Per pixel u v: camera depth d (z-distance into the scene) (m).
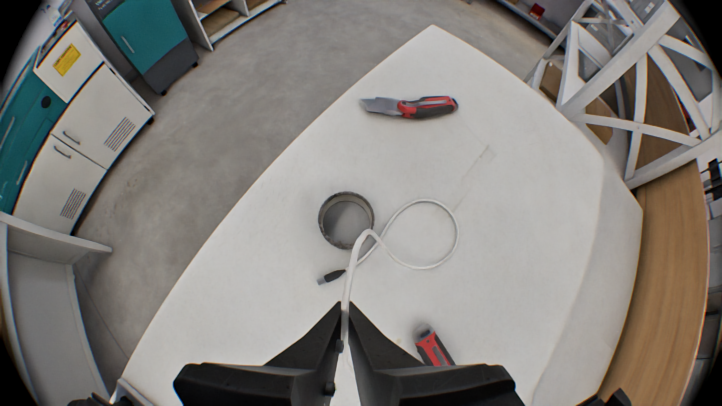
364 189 0.329
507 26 1.986
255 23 1.655
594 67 0.640
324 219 0.313
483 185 0.346
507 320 0.292
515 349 0.280
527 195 0.350
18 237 0.359
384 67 0.398
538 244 0.328
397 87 0.386
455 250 0.315
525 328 0.290
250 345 0.260
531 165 0.368
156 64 1.141
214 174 1.247
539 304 0.301
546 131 0.397
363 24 1.708
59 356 0.447
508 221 0.334
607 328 0.293
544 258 0.322
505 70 0.436
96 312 0.917
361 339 0.078
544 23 1.848
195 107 1.368
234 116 1.362
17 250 0.373
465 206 0.334
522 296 0.303
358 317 0.097
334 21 1.698
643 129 0.327
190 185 1.217
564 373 0.269
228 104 1.386
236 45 1.560
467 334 0.284
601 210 0.361
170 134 1.299
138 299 1.000
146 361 0.230
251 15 1.582
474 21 1.913
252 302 0.276
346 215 0.317
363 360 0.073
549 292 0.307
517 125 0.390
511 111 0.399
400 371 0.052
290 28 1.643
